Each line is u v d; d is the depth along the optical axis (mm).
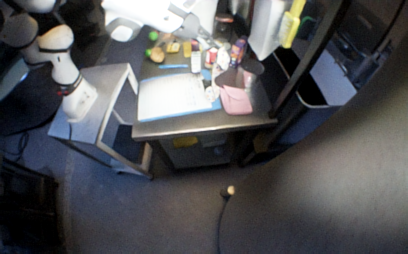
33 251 708
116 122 1588
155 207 1224
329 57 709
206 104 602
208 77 670
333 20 181
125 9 210
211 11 661
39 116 1335
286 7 290
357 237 70
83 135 523
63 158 1367
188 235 1124
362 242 60
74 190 1221
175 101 607
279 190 328
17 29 125
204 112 591
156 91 630
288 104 634
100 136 556
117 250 1006
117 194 1252
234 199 764
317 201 172
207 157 1232
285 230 213
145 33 2443
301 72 344
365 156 111
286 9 296
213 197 1277
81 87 525
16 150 1335
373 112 119
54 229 912
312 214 168
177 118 578
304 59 318
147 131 553
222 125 568
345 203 114
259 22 392
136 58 2083
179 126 563
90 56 2217
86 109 569
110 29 258
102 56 2181
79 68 1651
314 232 142
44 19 1480
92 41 2499
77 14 1809
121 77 666
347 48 1418
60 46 316
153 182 1323
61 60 366
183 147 1266
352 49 1443
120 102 1710
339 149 178
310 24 1769
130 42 2318
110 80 654
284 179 339
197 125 566
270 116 567
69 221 1066
